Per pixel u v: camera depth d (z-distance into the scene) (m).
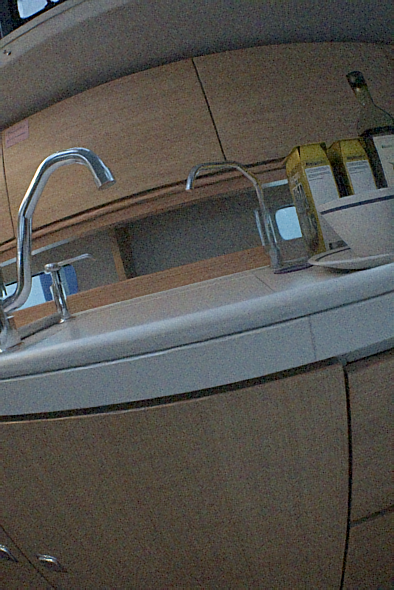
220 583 0.238
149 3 0.480
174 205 0.690
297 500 0.215
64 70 0.616
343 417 0.203
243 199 0.897
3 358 0.219
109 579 0.251
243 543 0.226
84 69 0.634
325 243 0.436
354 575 0.228
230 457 0.213
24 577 0.274
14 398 0.220
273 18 0.557
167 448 0.216
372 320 0.190
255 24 0.577
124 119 0.665
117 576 0.249
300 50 0.602
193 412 0.210
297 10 0.526
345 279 0.191
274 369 0.200
